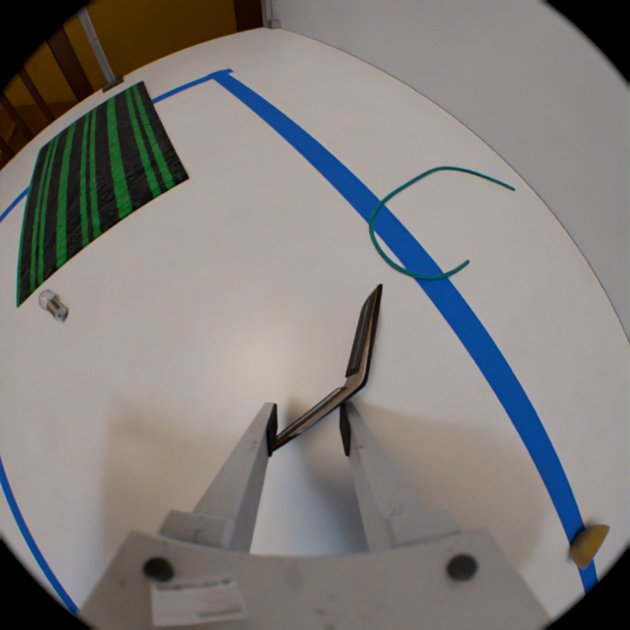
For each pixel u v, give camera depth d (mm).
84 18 168
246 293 217
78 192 251
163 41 999
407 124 302
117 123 301
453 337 211
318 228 238
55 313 188
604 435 179
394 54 317
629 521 128
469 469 177
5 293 207
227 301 214
